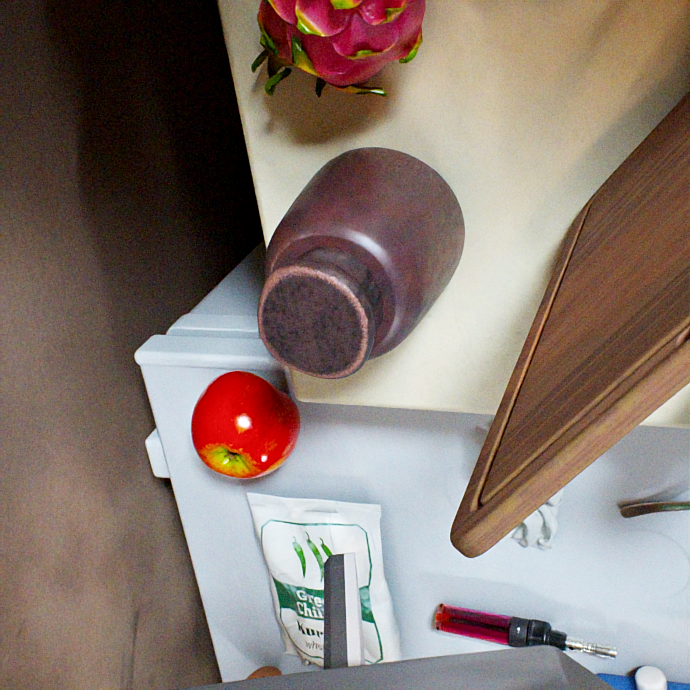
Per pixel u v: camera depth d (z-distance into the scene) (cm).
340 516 75.7
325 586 25.7
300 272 43.7
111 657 87.3
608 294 31.9
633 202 39.0
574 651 76.2
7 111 72.2
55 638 79.9
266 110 53.9
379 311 46.2
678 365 22.3
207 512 82.5
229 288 85.2
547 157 49.9
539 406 29.7
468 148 51.0
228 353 74.0
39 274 75.8
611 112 47.8
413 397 59.9
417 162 51.4
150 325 90.4
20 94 73.4
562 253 45.4
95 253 82.2
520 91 48.7
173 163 93.1
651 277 28.7
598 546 70.6
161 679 95.3
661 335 24.2
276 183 55.8
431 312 56.5
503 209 52.0
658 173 38.7
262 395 68.8
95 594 84.5
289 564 77.7
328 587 25.5
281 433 68.8
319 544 76.3
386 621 78.2
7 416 73.2
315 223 46.0
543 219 51.5
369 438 72.8
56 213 77.4
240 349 74.4
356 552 76.0
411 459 72.5
